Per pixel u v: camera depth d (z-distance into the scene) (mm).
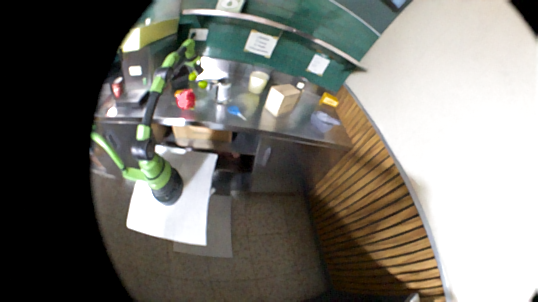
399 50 686
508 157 255
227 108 571
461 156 443
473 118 388
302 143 808
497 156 300
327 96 1038
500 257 198
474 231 344
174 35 215
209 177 511
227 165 871
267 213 1238
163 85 184
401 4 492
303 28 665
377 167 822
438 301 346
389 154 772
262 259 954
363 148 926
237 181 1092
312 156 944
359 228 897
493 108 298
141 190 227
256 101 720
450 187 476
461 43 344
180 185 369
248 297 670
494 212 286
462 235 386
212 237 801
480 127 364
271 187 1149
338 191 1099
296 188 1297
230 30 485
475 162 387
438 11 368
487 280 202
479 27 207
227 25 444
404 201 656
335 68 1013
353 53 919
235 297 610
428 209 549
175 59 189
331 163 1090
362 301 602
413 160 644
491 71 260
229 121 542
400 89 708
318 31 710
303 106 954
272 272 925
